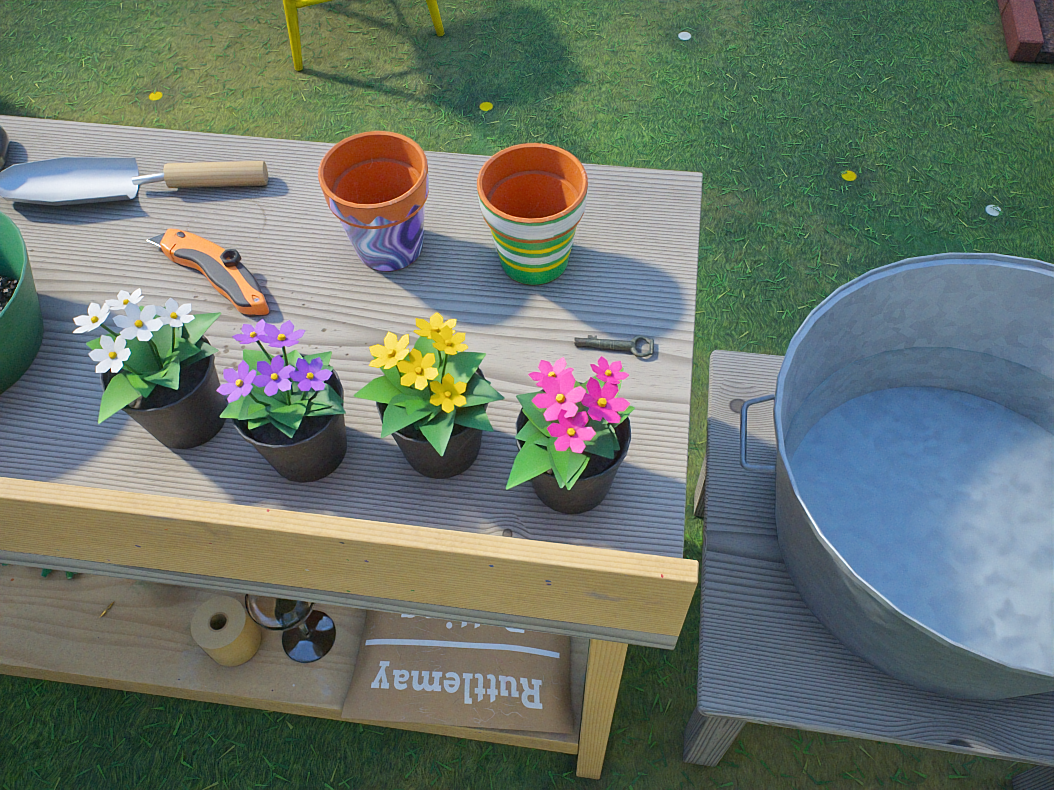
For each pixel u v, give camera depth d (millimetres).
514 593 727
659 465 845
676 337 925
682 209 1022
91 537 757
